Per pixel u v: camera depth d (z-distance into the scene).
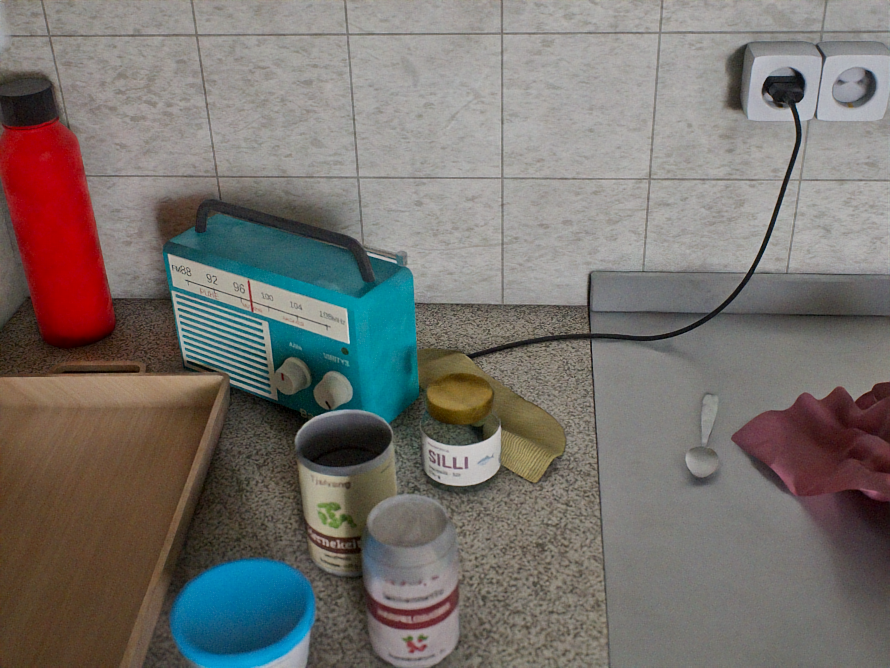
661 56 1.072
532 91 1.100
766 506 0.927
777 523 0.909
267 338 1.018
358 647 0.808
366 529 0.755
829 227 1.149
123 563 0.882
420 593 0.742
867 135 1.095
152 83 1.128
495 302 1.227
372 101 1.119
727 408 1.049
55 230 1.105
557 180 1.146
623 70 1.082
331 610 0.840
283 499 0.953
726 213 1.150
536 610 0.834
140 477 0.975
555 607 0.836
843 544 0.886
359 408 0.995
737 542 0.891
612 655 0.795
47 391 1.071
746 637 0.805
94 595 0.853
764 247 1.076
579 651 0.799
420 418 1.049
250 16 1.084
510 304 1.227
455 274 1.213
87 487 0.966
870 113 1.041
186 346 1.093
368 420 0.876
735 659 0.788
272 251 1.023
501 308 1.222
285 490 0.964
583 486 0.957
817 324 1.174
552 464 0.984
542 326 1.186
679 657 0.791
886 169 1.112
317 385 0.979
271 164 1.163
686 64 1.074
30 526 0.924
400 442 1.018
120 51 1.113
